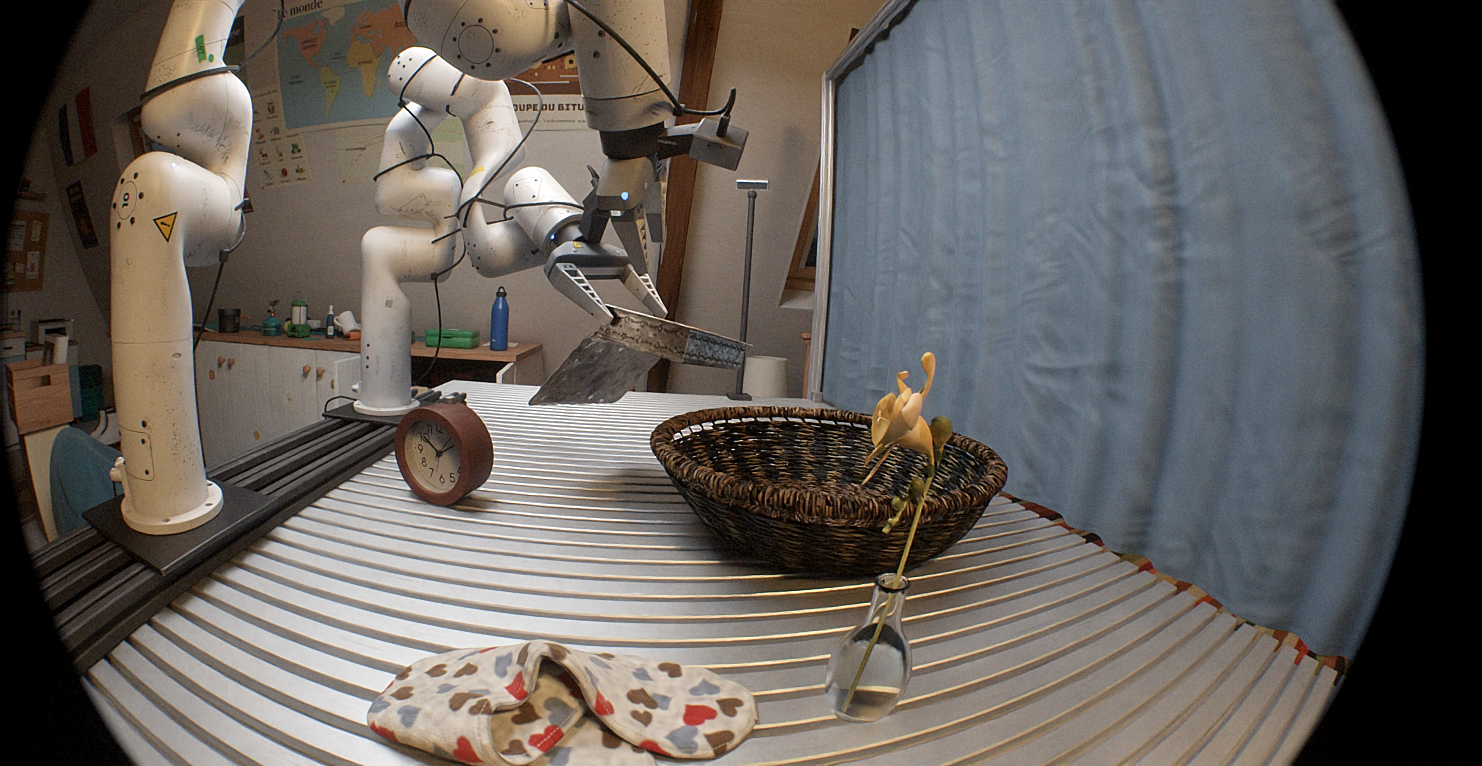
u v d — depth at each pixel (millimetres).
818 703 247
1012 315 668
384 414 687
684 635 320
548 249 581
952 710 225
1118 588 326
